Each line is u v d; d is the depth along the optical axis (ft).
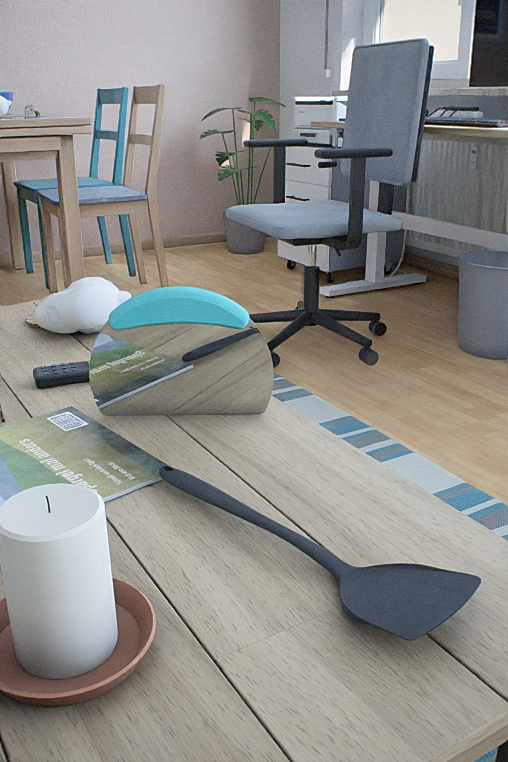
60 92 11.801
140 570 1.834
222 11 12.691
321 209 7.590
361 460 2.386
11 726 1.366
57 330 3.609
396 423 6.213
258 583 1.783
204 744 1.329
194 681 1.478
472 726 1.361
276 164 8.316
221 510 2.103
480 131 7.020
